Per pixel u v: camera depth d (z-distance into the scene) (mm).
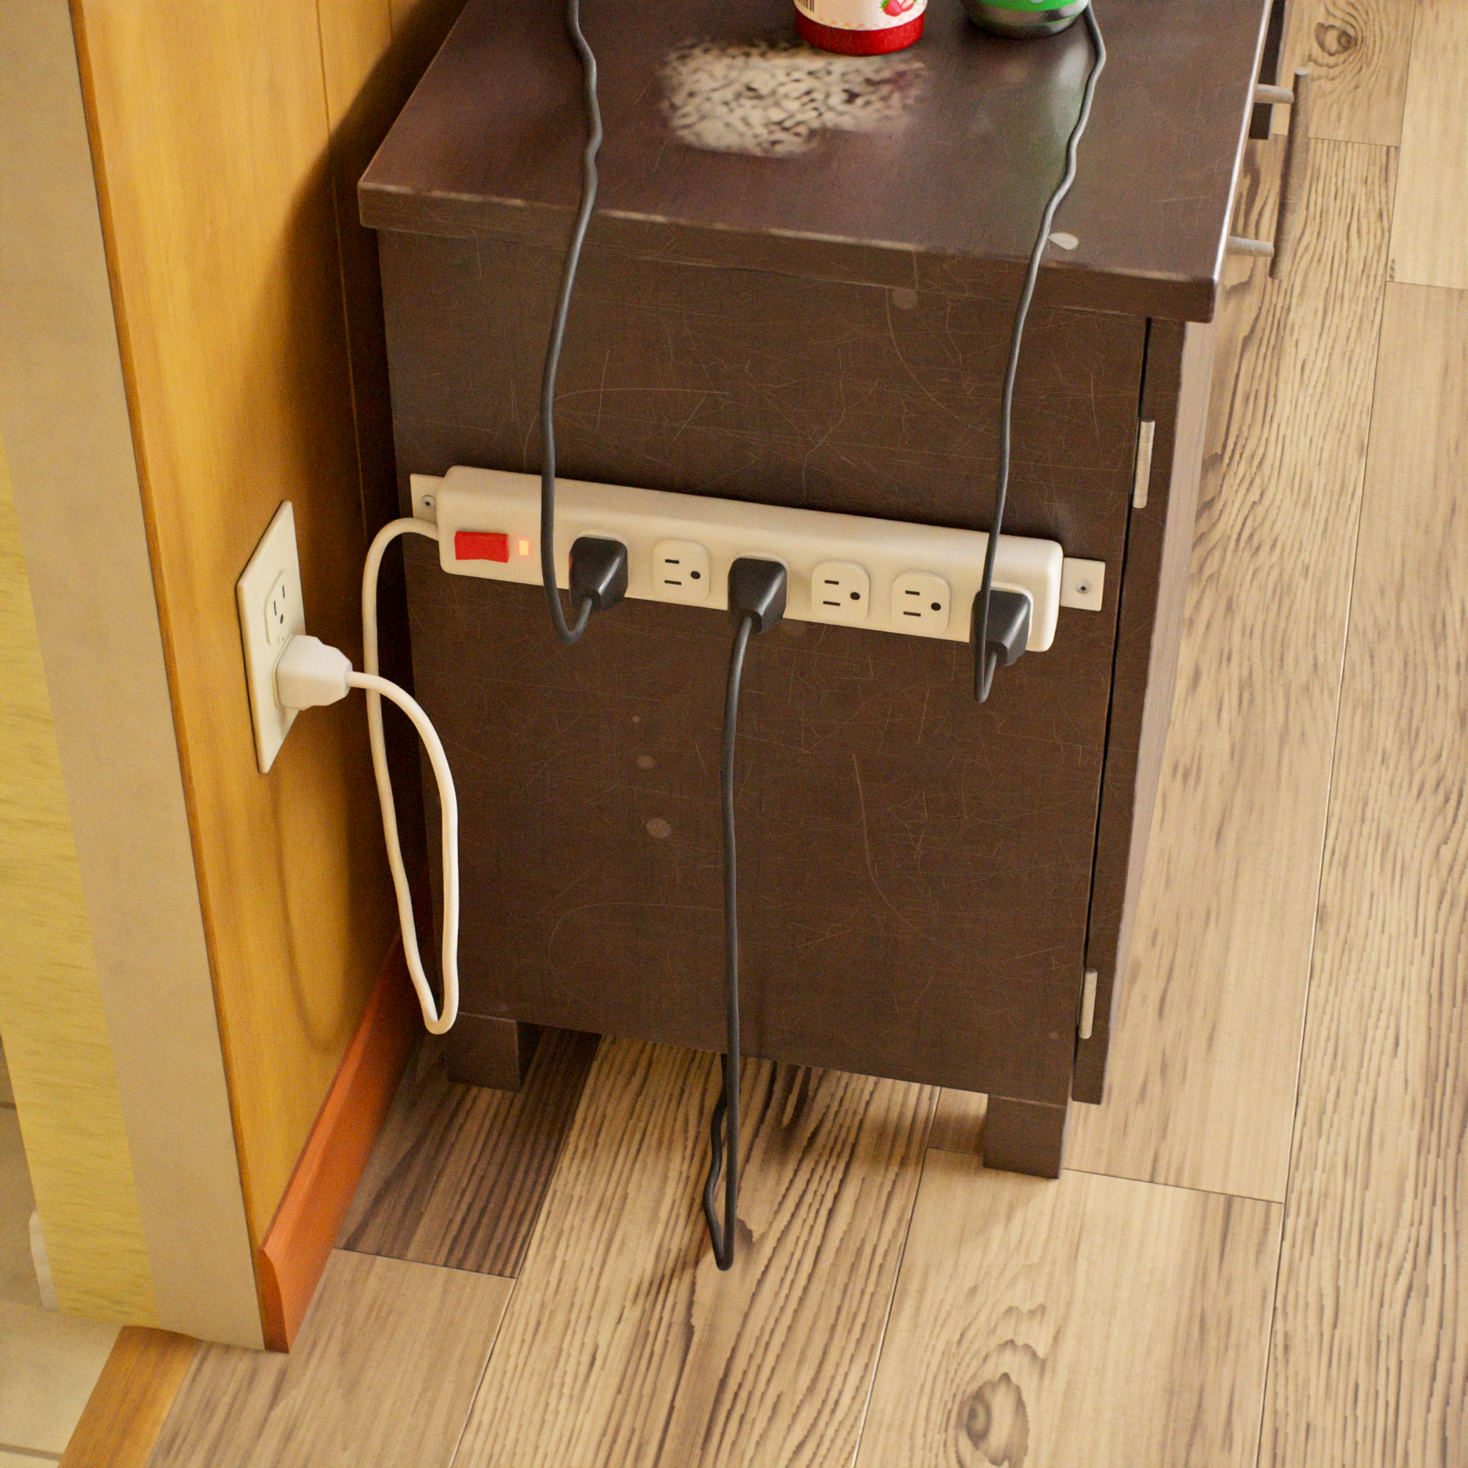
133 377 1290
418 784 1819
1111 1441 1639
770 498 1520
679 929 1717
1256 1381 1670
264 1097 1605
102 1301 1687
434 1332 1694
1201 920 1943
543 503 1415
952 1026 1719
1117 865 1623
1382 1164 1788
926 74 1526
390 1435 1642
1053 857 1626
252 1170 1602
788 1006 1736
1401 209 2601
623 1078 1839
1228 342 2446
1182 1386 1667
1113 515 1484
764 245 1419
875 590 1503
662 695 1613
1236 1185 1776
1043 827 1615
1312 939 1931
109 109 1224
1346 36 2835
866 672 1575
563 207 1430
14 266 1264
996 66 1532
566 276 1412
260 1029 1582
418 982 1714
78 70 1201
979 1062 1732
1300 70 1697
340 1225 1749
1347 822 2014
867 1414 1653
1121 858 1620
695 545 1507
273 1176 1640
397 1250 1738
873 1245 1741
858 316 1444
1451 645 2154
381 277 1487
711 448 1509
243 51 1363
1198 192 1440
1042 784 1597
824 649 1572
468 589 1596
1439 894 1962
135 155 1257
